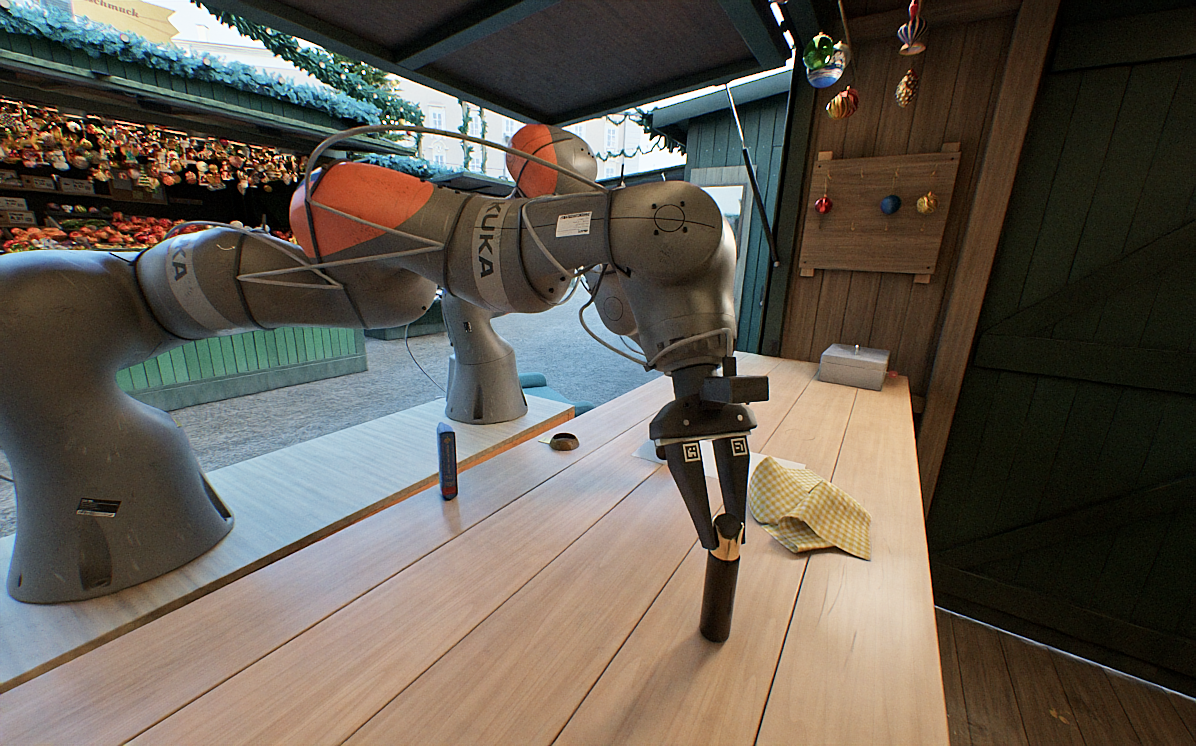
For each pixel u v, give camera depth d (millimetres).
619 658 432
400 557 559
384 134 16600
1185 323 1246
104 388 585
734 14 1205
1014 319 1417
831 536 615
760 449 919
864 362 1374
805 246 1660
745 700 396
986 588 1600
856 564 581
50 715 361
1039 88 1271
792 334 1796
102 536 604
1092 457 1401
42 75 2016
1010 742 1247
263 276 559
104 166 3244
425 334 6565
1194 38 1128
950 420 1520
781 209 1675
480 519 643
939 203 1432
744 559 582
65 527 586
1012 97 1288
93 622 559
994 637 1600
